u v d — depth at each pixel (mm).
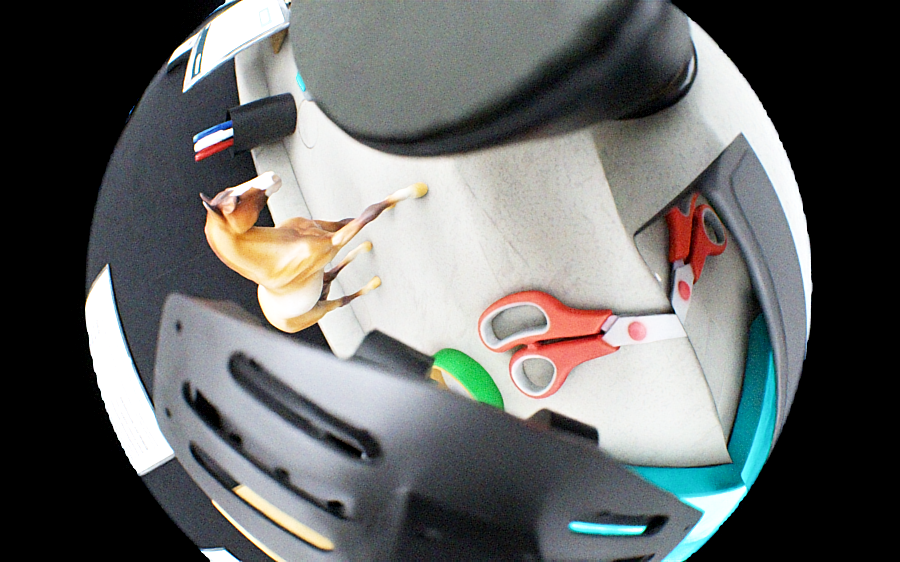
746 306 54
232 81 363
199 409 55
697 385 139
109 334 214
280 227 202
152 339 284
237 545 269
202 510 257
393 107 52
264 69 383
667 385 156
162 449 246
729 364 80
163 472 230
